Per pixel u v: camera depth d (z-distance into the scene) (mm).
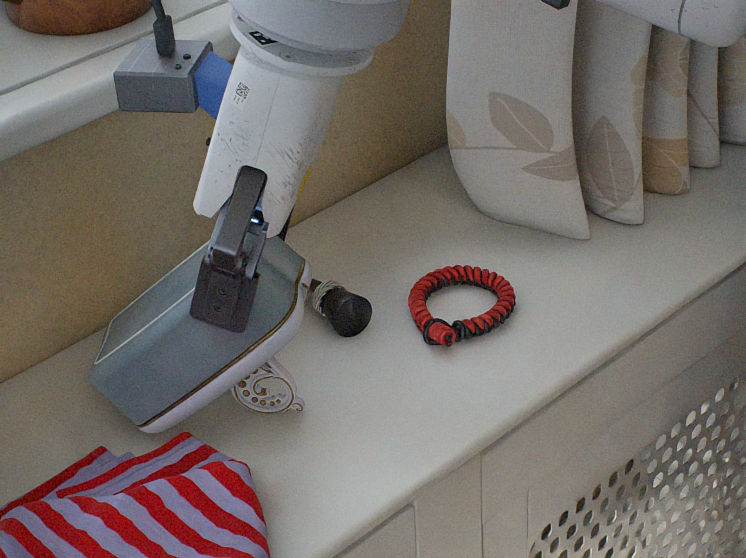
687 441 1162
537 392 925
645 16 678
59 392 948
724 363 1128
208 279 820
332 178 1115
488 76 982
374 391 933
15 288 944
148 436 908
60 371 966
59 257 960
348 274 1042
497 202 1060
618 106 1033
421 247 1066
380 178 1154
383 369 951
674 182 1098
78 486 857
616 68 1021
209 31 938
